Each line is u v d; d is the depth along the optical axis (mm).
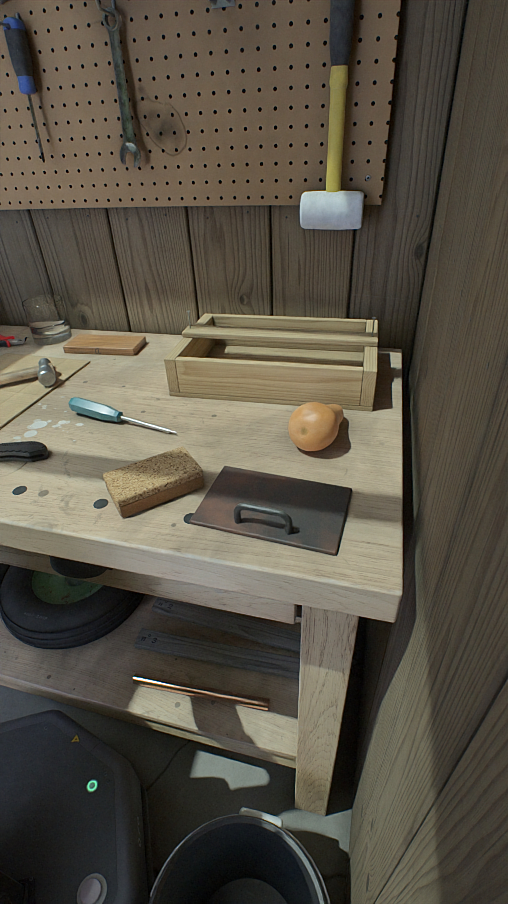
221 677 995
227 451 638
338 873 899
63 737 898
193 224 870
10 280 1046
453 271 492
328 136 690
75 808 799
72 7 698
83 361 903
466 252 426
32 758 868
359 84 667
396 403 728
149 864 842
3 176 883
